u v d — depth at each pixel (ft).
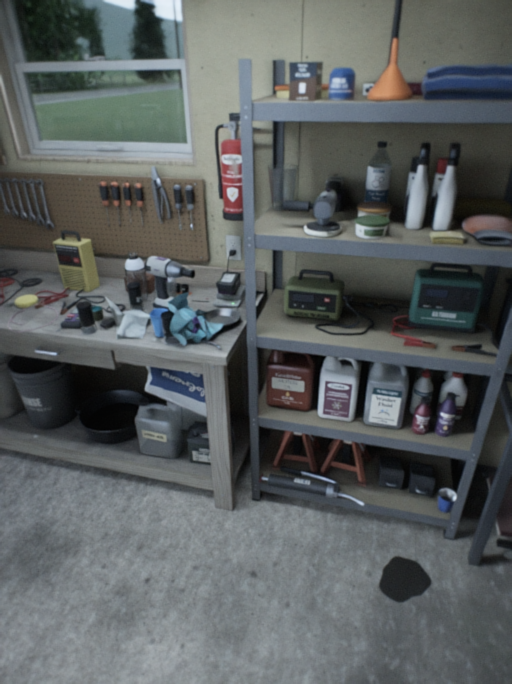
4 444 8.158
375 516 7.146
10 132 7.022
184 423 7.954
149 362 6.172
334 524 7.034
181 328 5.705
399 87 4.415
